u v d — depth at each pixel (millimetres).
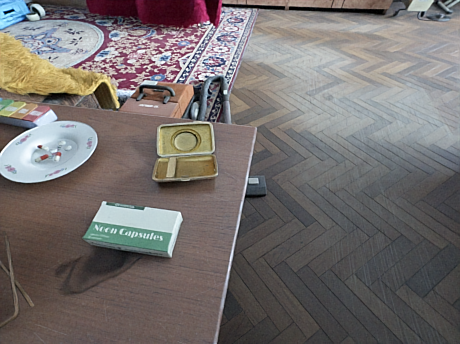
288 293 760
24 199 337
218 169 367
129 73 1675
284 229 903
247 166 370
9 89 665
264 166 1107
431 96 1442
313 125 1289
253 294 760
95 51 1916
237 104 1423
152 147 401
